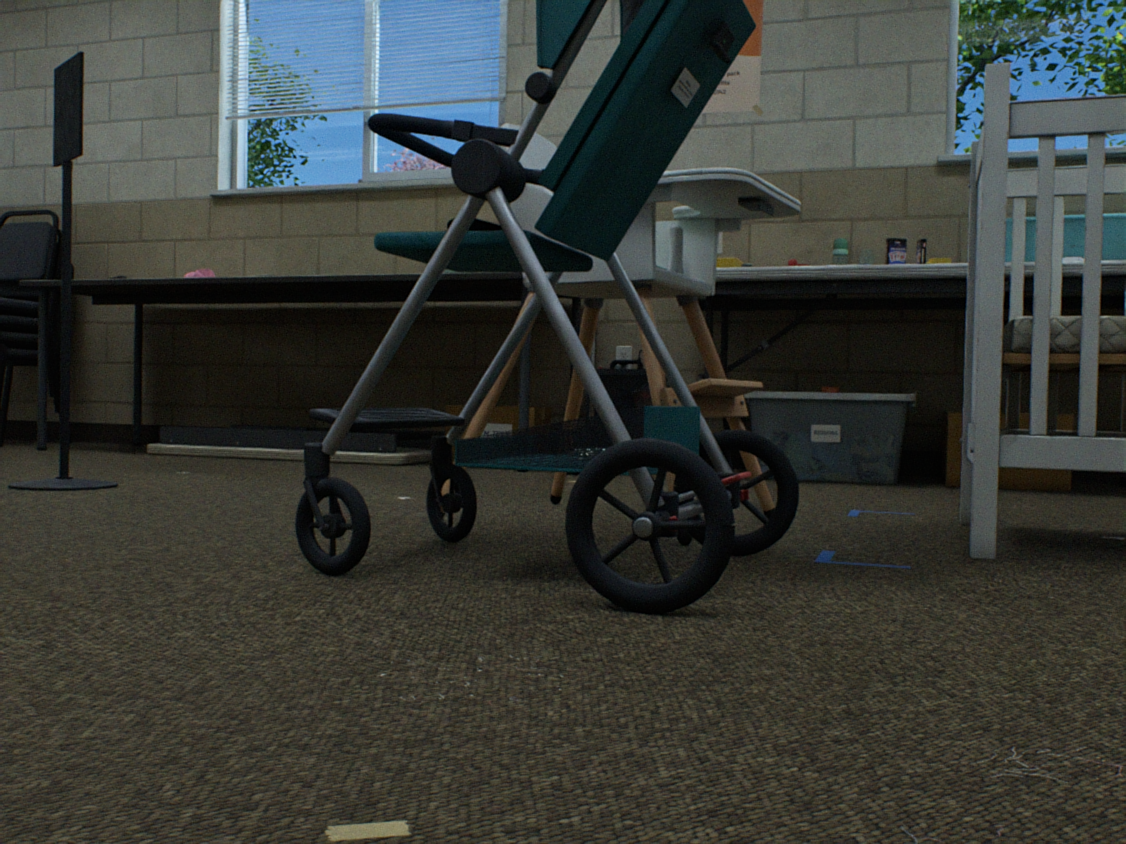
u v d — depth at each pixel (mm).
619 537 2188
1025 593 1628
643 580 1672
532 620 1354
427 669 1100
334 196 5098
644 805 744
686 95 1710
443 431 4786
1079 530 2492
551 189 1604
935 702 1018
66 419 3042
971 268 2541
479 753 845
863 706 999
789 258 4435
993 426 1972
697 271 2536
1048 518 2750
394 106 5016
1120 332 1949
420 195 4957
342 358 5097
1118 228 3631
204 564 1736
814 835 698
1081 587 1694
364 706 965
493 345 4854
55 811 711
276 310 5207
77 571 1644
